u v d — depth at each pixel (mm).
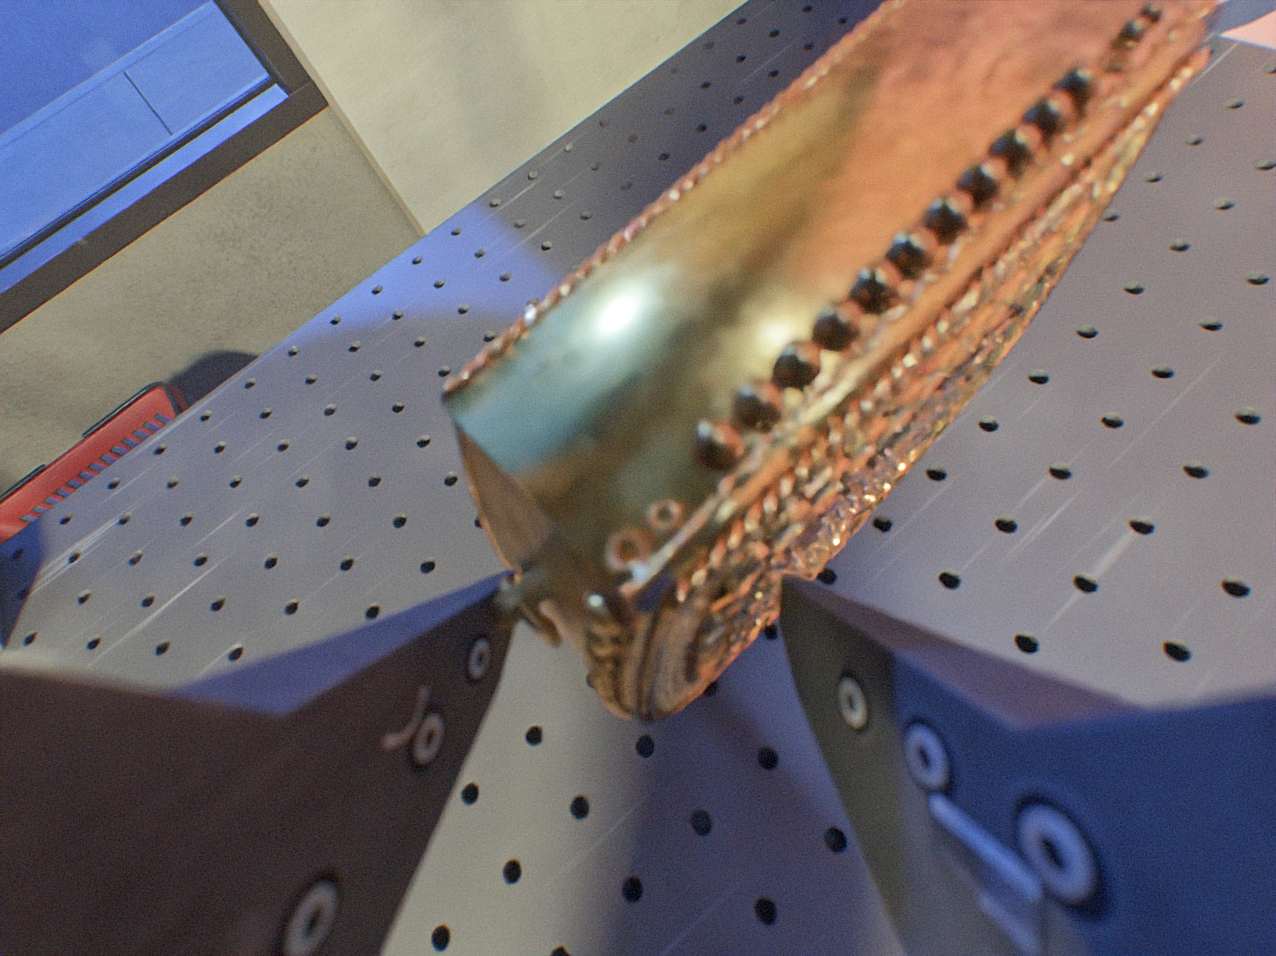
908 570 167
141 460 258
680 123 280
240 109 980
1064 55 78
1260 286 181
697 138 273
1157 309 185
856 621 72
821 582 182
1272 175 198
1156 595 151
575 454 67
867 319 66
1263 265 184
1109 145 75
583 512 63
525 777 165
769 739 156
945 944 54
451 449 223
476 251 272
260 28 893
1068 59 77
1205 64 226
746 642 138
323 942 52
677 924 142
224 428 256
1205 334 179
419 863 69
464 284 263
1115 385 178
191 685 52
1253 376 170
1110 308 189
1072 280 197
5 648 227
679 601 62
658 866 148
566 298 78
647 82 301
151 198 931
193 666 205
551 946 146
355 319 269
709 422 60
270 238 1095
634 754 161
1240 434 164
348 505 222
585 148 288
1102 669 146
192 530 233
